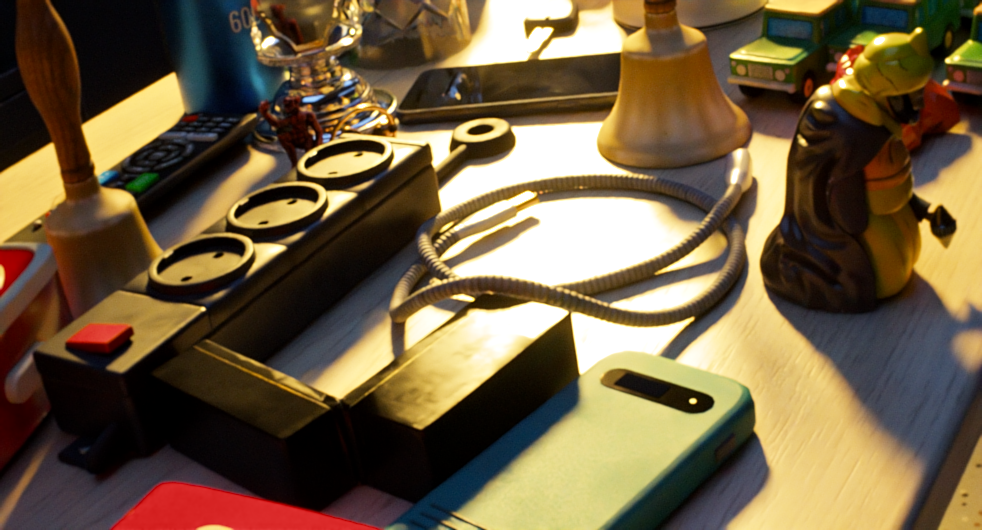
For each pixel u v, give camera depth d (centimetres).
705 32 87.5
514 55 88.9
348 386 56.6
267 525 34.5
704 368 53.8
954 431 48.0
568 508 44.7
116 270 62.5
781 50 74.4
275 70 87.4
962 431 48.7
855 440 48.2
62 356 54.0
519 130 77.6
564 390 50.8
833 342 53.9
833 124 53.4
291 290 60.1
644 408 49.0
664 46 69.7
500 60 88.4
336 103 80.5
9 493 53.2
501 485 46.3
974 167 65.4
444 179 73.3
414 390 48.9
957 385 50.0
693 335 56.0
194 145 78.6
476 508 45.4
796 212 55.8
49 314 58.1
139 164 77.0
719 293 57.6
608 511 44.2
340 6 78.0
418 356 50.9
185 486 36.7
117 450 53.7
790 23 75.5
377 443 48.5
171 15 84.1
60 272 62.7
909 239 56.2
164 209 75.7
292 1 77.3
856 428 48.8
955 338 52.7
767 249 58.2
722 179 68.3
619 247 63.6
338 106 80.6
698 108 70.4
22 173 84.7
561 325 51.6
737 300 57.9
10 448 54.7
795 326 55.4
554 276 62.1
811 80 74.6
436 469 47.4
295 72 81.0
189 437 52.6
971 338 52.6
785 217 56.8
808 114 54.4
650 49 69.9
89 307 62.4
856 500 45.3
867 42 73.7
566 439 48.1
